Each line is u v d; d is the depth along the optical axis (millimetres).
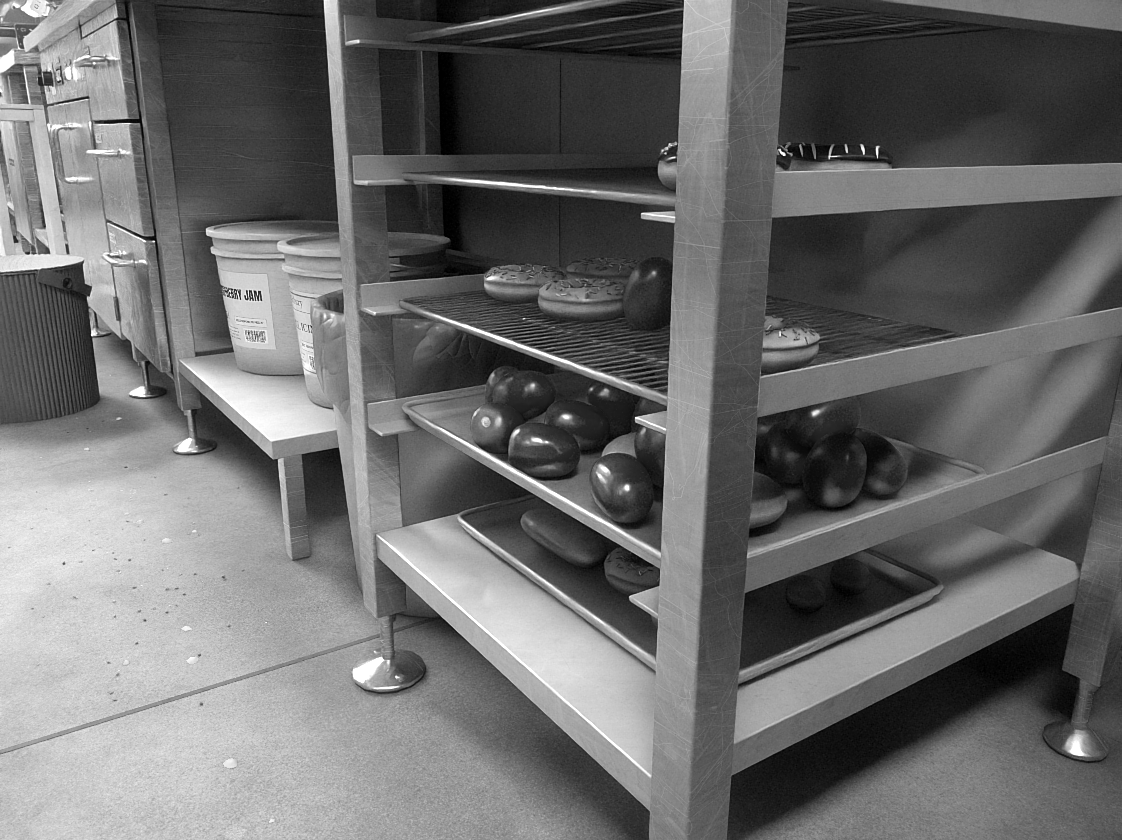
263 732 1011
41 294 2037
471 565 962
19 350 2037
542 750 984
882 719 1039
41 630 1216
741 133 483
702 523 546
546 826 876
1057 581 934
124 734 1007
